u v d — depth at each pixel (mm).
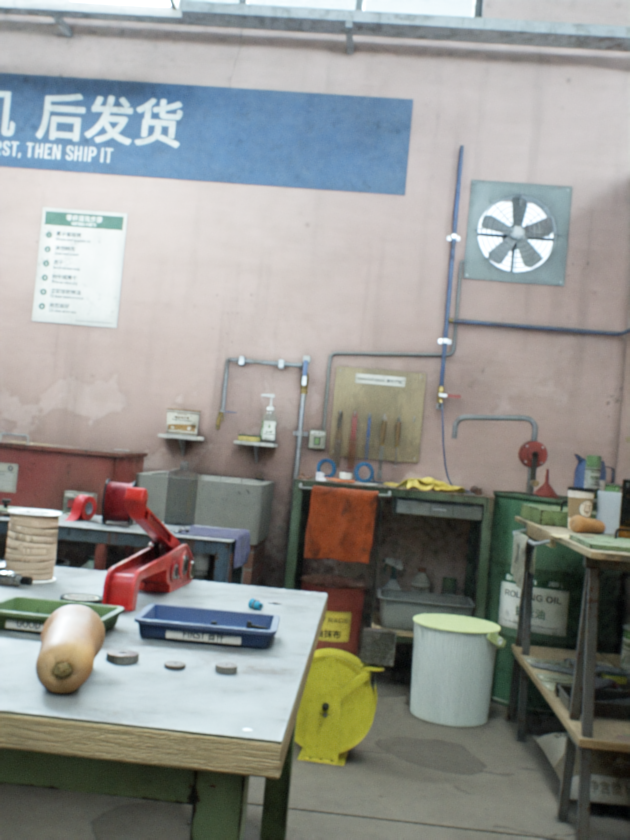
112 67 4639
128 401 4579
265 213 4566
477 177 4507
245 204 4574
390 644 3047
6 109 4662
